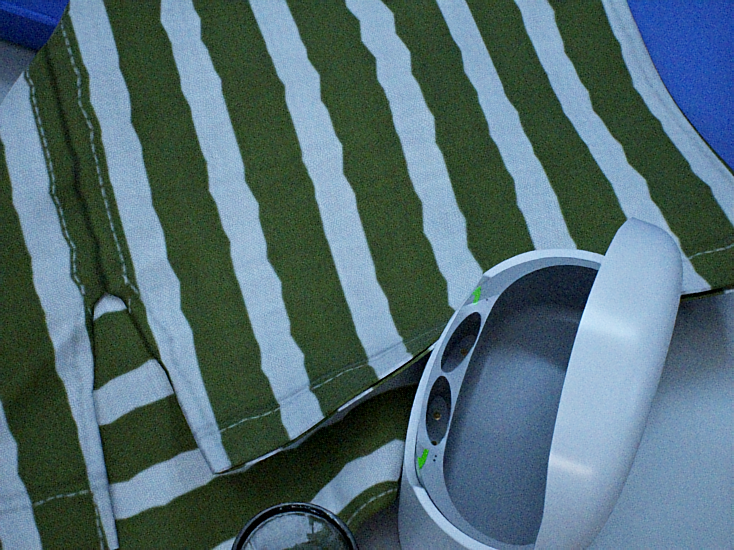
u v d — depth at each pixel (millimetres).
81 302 409
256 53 435
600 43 458
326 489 403
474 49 443
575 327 378
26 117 413
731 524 413
